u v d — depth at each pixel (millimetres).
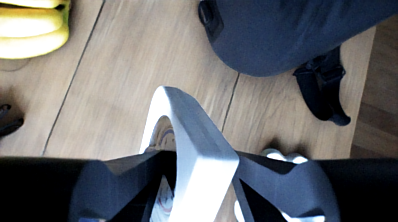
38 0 314
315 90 452
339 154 455
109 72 388
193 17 425
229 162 86
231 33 322
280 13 258
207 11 334
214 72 422
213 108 416
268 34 282
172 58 410
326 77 441
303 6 257
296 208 57
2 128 342
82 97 377
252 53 327
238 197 102
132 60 397
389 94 1373
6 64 361
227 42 347
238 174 102
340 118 429
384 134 1341
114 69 390
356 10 255
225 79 425
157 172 105
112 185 59
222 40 356
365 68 485
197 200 88
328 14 262
